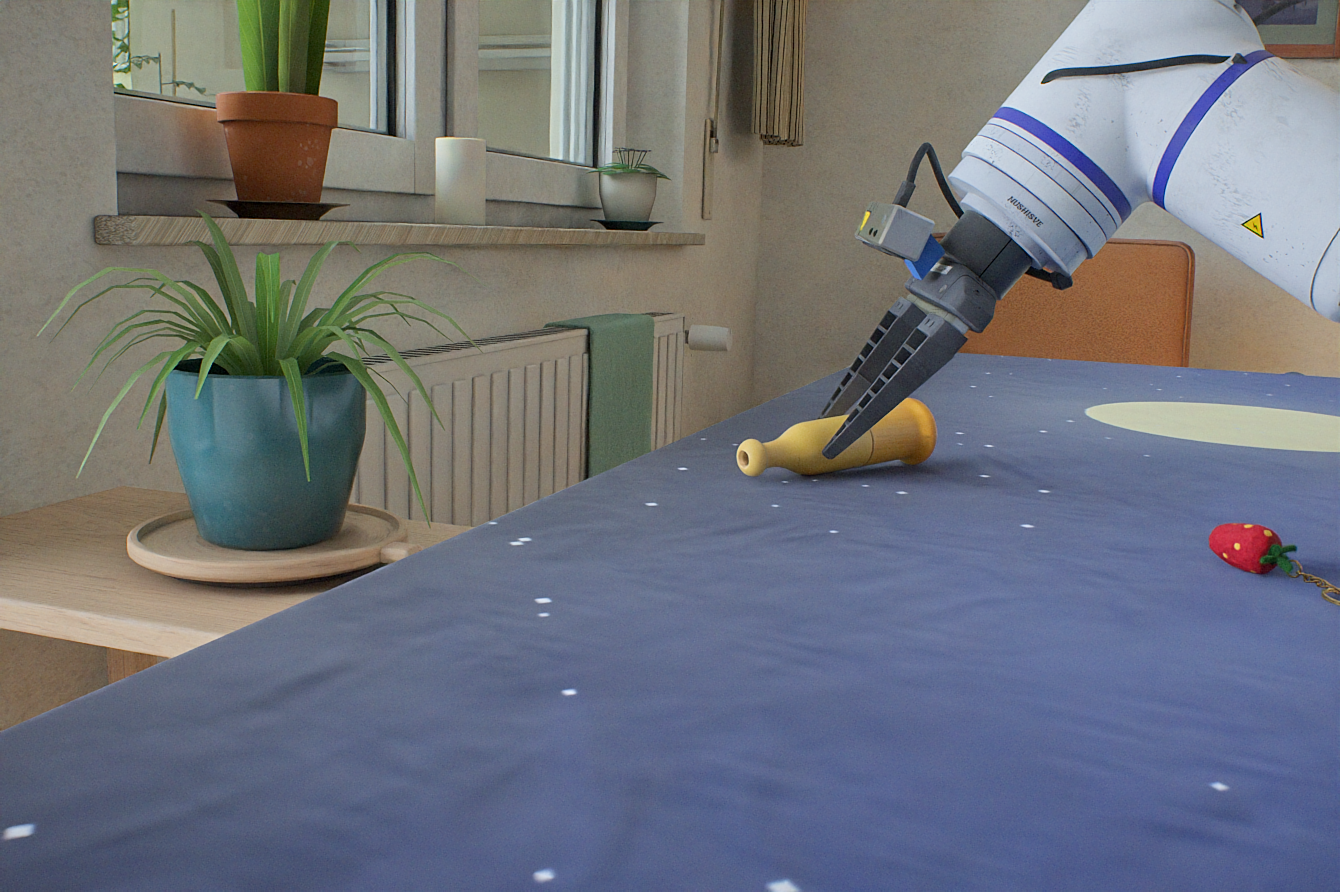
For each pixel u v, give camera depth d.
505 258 1.764
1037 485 0.743
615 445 1.905
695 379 2.725
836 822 0.305
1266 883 0.280
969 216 0.722
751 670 0.411
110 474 1.055
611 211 2.273
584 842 0.291
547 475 1.697
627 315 2.024
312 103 1.242
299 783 0.317
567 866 0.280
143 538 0.809
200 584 0.763
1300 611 0.497
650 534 0.593
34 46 0.937
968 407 1.086
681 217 2.534
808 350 3.174
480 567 0.525
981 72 2.938
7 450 0.947
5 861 0.271
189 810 0.300
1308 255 0.618
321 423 0.775
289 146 1.243
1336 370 2.792
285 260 1.269
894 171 3.037
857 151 3.058
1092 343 2.696
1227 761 0.348
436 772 0.326
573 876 0.276
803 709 0.379
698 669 0.411
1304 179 0.611
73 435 1.011
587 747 0.346
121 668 1.033
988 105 2.944
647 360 2.035
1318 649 0.449
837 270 3.119
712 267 2.781
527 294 1.846
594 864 0.281
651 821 0.303
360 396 0.807
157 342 1.098
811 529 0.613
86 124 0.995
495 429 1.528
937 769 0.338
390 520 0.876
